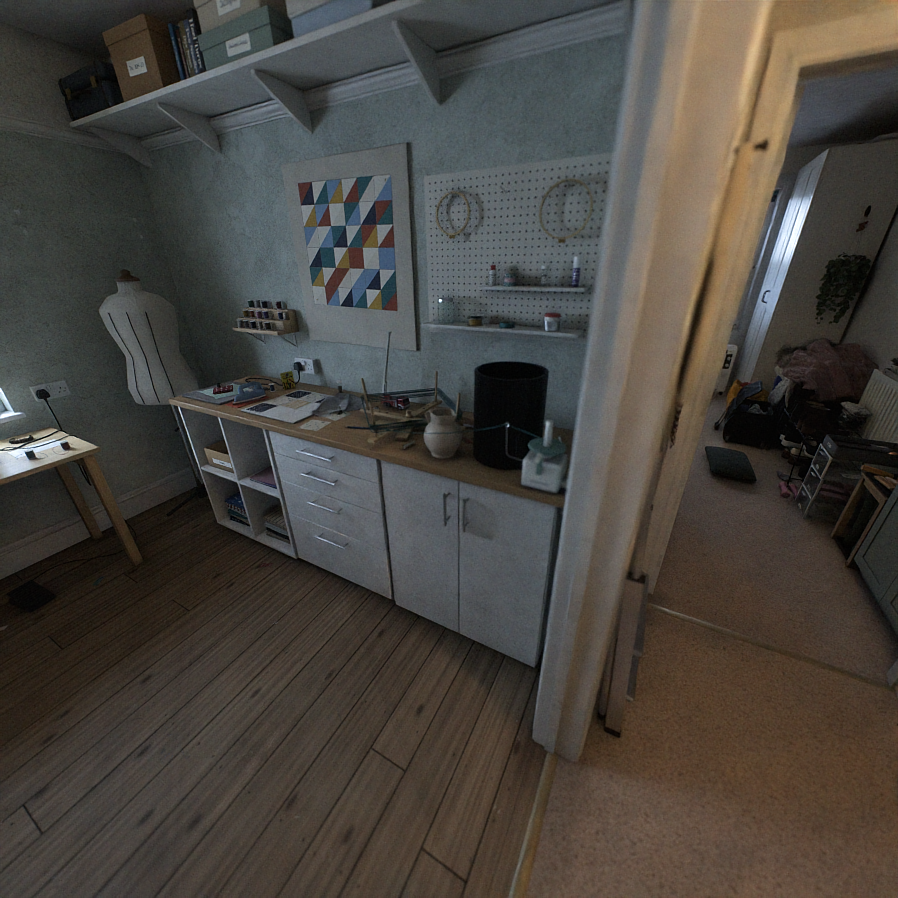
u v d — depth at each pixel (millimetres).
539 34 1182
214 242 2253
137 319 2097
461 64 1321
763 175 1084
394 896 1040
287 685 1565
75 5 1665
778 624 1791
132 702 1510
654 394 742
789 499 2708
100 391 2353
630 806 1204
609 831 1152
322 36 1238
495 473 1304
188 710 1481
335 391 2156
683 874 1070
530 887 1051
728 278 1207
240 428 2078
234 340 2522
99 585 2065
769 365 3918
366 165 1618
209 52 1472
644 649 1686
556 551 1420
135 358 2201
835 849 1111
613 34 1122
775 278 3953
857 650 1668
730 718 1429
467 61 1308
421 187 1560
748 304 4686
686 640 1723
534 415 1256
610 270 696
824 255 3431
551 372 1603
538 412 1267
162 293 2539
